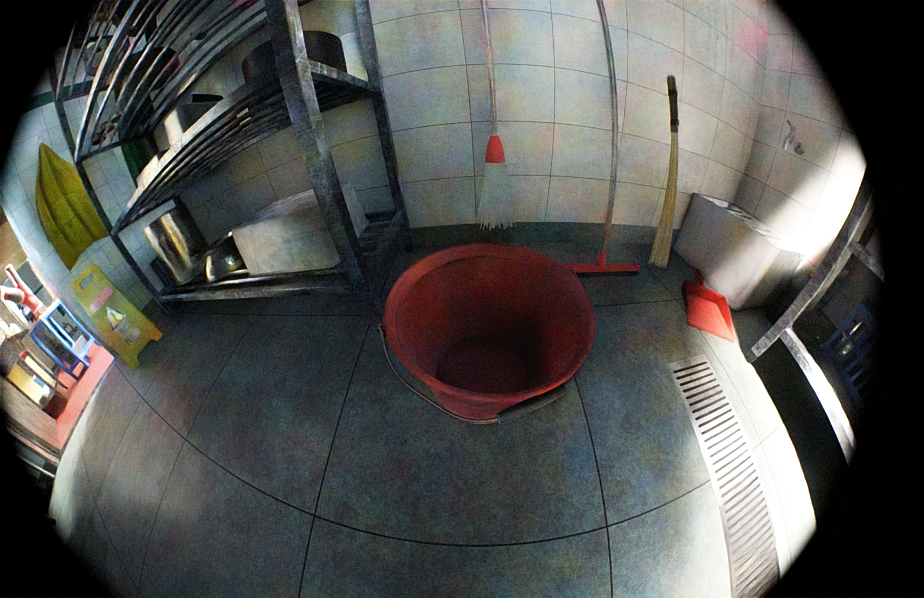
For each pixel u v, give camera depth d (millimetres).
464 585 170
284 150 682
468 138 654
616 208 737
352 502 295
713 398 267
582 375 437
